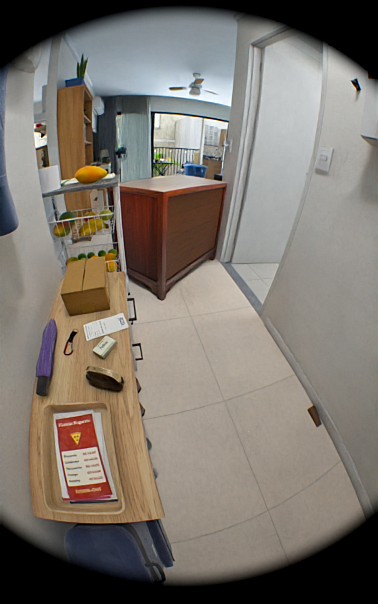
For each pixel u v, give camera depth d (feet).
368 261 1.768
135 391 1.563
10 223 1.050
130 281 5.207
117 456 1.114
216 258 6.466
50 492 0.727
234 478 1.940
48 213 2.933
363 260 1.842
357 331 2.019
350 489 1.365
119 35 2.357
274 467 2.011
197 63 4.792
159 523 1.187
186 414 2.731
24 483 0.704
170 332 3.992
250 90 2.862
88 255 3.551
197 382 3.179
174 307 4.560
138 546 0.601
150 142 12.631
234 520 1.420
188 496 1.742
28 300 1.653
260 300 4.953
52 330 1.787
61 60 2.351
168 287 4.714
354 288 2.041
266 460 2.116
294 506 1.442
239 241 5.728
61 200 5.608
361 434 1.668
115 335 2.011
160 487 1.828
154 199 3.273
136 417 1.384
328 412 2.418
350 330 2.140
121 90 8.187
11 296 1.340
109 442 1.182
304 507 1.385
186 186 3.591
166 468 2.057
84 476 0.922
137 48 3.404
